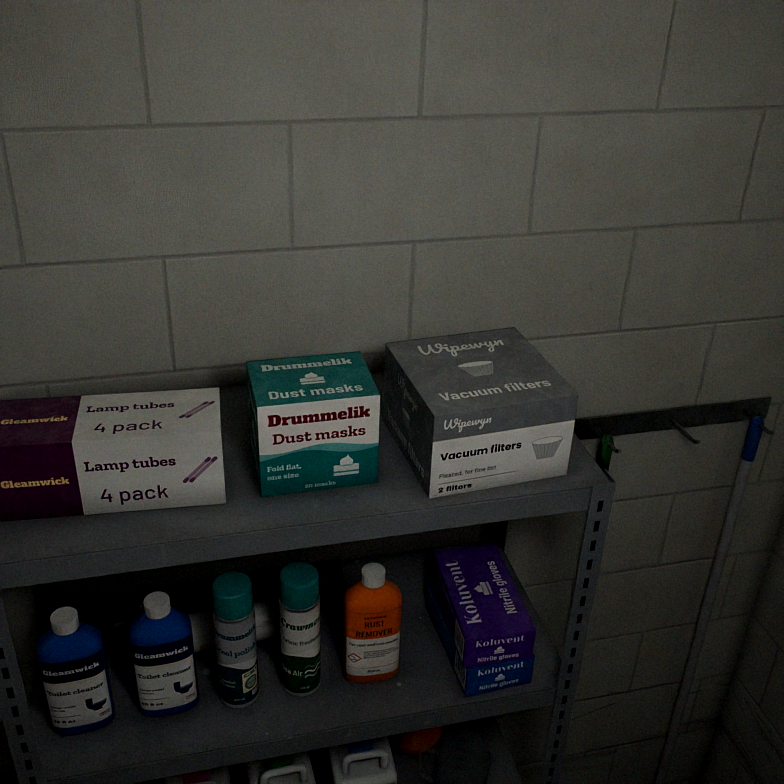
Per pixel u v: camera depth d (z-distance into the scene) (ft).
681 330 5.784
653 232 5.372
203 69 4.317
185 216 4.646
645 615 7.084
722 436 6.332
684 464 6.377
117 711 4.930
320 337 5.180
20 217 4.450
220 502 4.243
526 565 6.493
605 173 5.104
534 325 5.494
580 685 7.319
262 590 5.508
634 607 7.005
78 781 4.610
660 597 7.021
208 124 4.448
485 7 4.492
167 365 5.035
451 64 4.591
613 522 6.491
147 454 4.044
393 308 5.202
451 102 4.688
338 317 5.145
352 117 4.602
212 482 4.179
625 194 5.201
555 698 5.201
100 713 4.773
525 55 4.660
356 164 4.729
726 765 7.973
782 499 6.805
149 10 4.136
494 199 5.018
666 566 6.861
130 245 4.651
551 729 5.335
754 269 5.686
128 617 5.332
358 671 5.094
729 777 7.945
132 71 4.246
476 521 4.390
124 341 4.903
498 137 4.844
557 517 6.333
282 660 4.993
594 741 7.741
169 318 4.900
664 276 5.547
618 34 4.724
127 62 4.221
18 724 4.312
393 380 4.634
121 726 4.848
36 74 4.154
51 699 4.645
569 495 4.454
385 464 4.565
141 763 4.667
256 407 4.072
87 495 4.097
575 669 5.115
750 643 7.450
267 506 4.246
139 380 5.039
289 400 4.112
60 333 4.793
